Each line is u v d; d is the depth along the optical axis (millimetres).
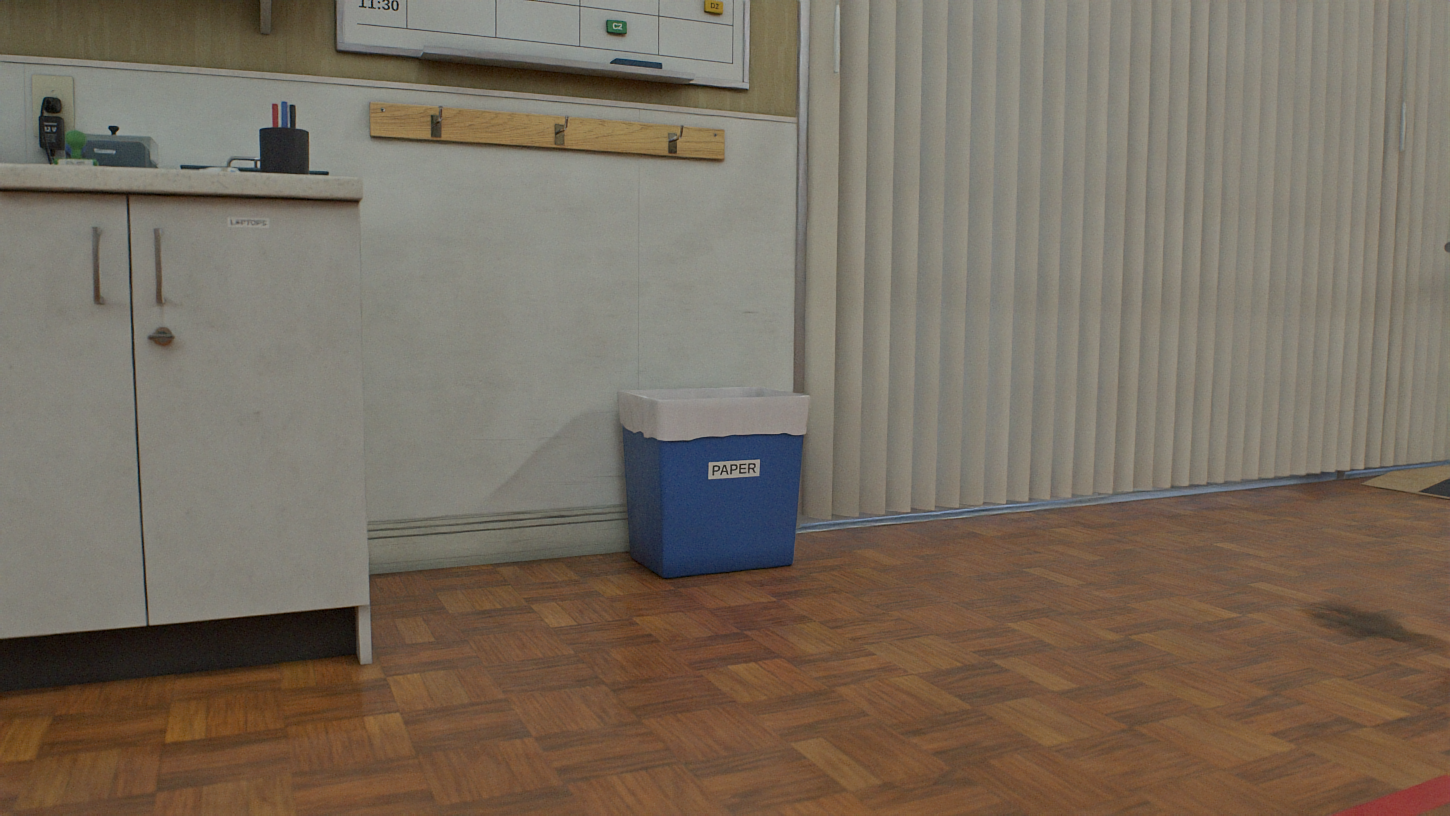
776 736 1397
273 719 1424
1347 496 3229
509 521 2329
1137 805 1197
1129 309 2972
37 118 1876
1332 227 3291
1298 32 3177
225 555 1534
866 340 2640
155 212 1451
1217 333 3146
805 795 1226
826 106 2500
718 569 2247
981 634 1843
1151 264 2989
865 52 2512
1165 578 2229
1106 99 2840
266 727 1396
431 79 2180
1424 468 3572
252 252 1510
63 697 1477
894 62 2545
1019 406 2837
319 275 1552
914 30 2573
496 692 1544
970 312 2756
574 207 2328
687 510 2195
